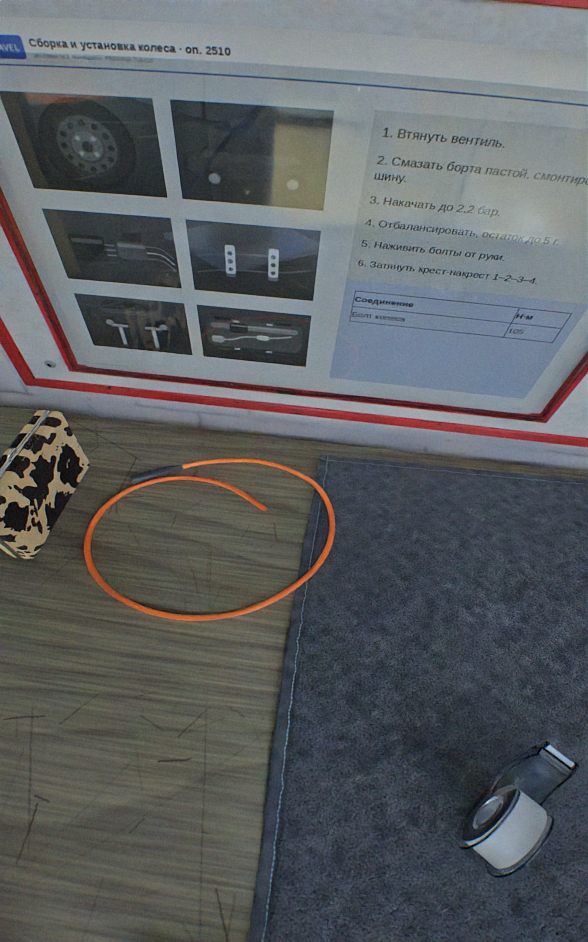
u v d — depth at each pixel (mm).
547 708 319
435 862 258
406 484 459
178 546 403
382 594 376
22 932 231
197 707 315
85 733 300
